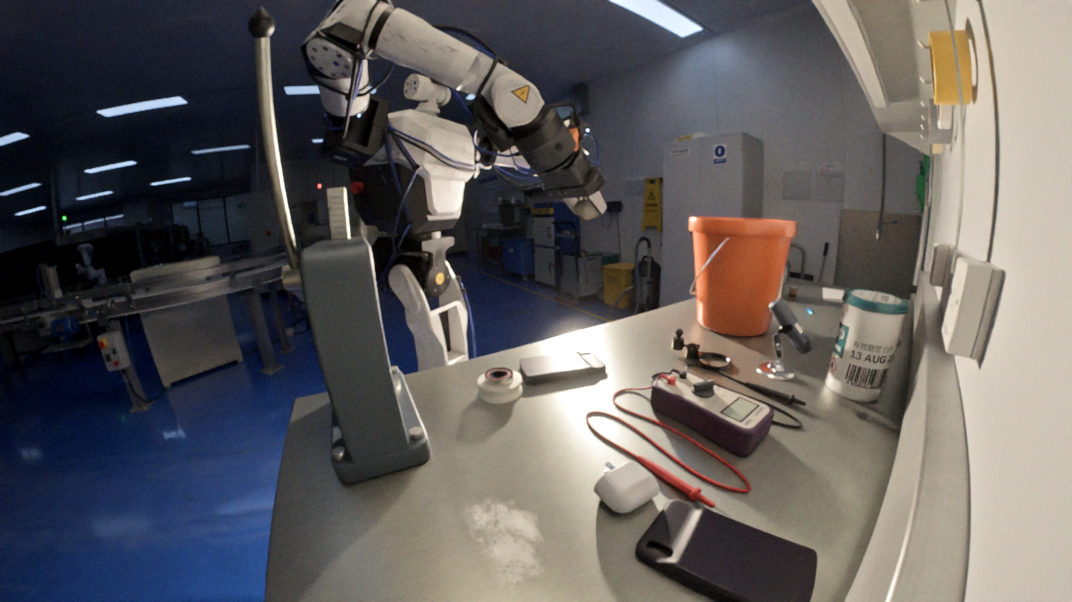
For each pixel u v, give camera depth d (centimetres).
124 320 327.3
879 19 30.3
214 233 970.5
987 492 7.8
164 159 394.7
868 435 31.9
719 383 51.0
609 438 39.8
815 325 72.8
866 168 175.1
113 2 71.7
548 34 268.0
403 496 29.9
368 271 28.6
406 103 431.1
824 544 19.9
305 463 32.6
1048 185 7.0
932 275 41.2
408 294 80.4
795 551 19.1
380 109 59.1
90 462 79.7
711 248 68.6
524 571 22.2
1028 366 7.9
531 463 35.8
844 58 164.4
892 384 41.7
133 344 241.1
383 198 73.4
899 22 28.9
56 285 92.3
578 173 51.5
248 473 113.6
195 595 51.6
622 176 391.9
